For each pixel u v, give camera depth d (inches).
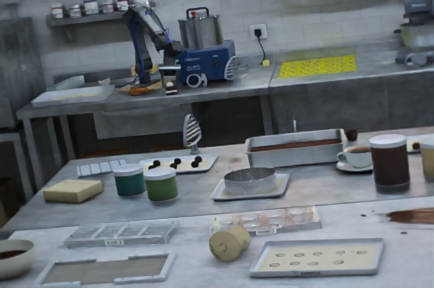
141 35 188.88
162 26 184.17
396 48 198.69
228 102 206.70
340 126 178.87
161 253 93.31
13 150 215.31
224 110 207.30
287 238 94.16
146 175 111.87
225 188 111.74
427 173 108.29
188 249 94.63
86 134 212.32
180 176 122.02
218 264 89.52
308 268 85.27
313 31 200.38
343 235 92.99
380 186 107.12
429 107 176.89
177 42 180.11
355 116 178.02
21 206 212.67
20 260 91.49
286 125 179.99
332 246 89.95
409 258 85.02
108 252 96.75
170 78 199.47
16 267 91.46
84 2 200.41
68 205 115.40
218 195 111.22
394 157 105.72
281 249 90.87
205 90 180.46
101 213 110.41
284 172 117.74
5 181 203.68
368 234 92.39
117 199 115.28
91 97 183.78
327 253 88.32
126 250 96.66
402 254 86.17
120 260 93.75
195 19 184.80
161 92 184.33
